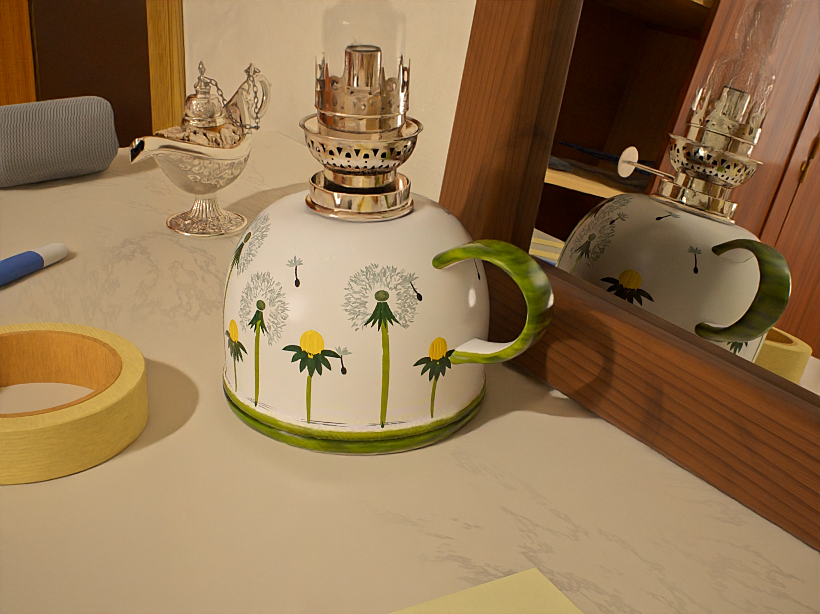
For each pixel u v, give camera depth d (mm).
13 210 740
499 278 555
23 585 385
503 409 516
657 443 476
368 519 430
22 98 2014
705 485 463
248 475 455
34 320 584
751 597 396
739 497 443
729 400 445
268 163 865
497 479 460
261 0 989
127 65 3320
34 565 396
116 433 461
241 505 435
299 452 473
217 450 472
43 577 390
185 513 429
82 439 447
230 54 1060
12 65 1985
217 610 377
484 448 483
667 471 472
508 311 551
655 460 479
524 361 542
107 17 3238
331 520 429
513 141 551
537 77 545
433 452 478
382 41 842
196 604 380
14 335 509
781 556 419
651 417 478
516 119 547
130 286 631
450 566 405
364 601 385
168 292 625
